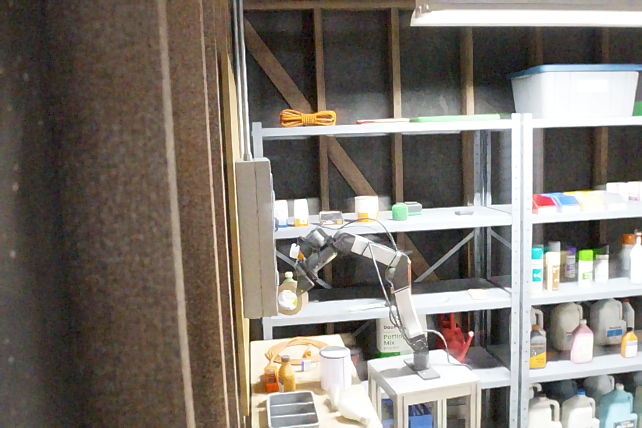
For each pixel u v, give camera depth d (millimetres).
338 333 3180
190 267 859
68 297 443
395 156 3014
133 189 442
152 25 429
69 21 421
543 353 2791
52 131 423
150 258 450
